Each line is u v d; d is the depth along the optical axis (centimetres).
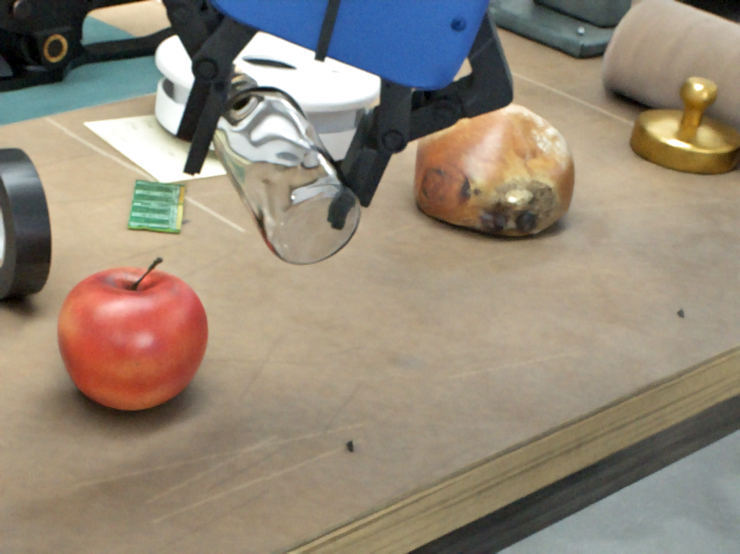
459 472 68.3
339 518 63.5
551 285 85.9
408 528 67.3
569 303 84.2
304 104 92.2
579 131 108.6
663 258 91.3
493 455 69.7
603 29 126.0
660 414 79.7
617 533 224.2
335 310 79.7
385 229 89.4
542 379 76.3
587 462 76.4
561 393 75.3
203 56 56.7
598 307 84.3
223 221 87.4
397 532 66.8
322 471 66.4
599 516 227.4
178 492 63.6
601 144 106.9
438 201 90.0
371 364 75.2
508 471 71.2
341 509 64.1
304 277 82.6
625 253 91.1
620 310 84.3
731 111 107.7
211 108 57.9
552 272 87.4
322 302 80.3
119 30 113.8
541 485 74.2
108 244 82.8
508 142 89.1
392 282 83.5
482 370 76.2
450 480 68.1
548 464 73.6
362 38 54.8
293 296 80.4
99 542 59.9
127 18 116.9
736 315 85.8
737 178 104.7
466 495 69.5
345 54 55.5
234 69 59.3
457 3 53.7
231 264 82.7
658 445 97.8
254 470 65.8
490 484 70.6
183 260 82.4
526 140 90.2
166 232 85.1
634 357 79.7
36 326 74.0
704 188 102.2
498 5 128.1
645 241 93.1
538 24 125.3
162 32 112.6
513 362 77.4
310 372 73.7
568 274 87.5
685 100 104.7
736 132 106.9
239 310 78.3
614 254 90.8
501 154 88.6
